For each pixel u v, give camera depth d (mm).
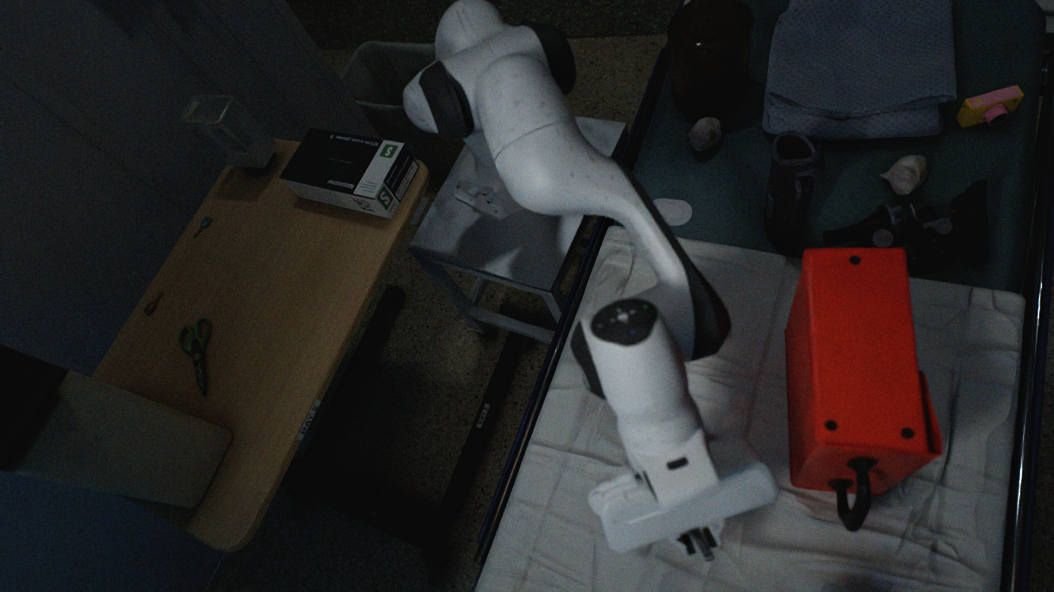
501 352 1841
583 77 2247
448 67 770
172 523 978
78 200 1222
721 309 667
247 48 1493
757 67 1211
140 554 1529
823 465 721
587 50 2303
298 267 1145
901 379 649
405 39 2664
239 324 1125
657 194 1147
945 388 860
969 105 993
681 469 592
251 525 936
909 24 1106
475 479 1690
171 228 1414
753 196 1087
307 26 2936
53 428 748
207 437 964
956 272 927
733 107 1184
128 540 1489
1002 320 874
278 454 975
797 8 1152
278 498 1845
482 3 824
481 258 1337
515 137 678
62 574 1359
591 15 2382
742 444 671
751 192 1091
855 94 1082
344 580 1672
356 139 1154
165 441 896
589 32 2343
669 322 661
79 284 1259
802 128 1075
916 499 812
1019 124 1002
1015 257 919
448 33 825
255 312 1126
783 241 1006
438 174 2240
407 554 1653
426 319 1976
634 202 686
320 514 1781
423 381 1877
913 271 947
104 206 1269
